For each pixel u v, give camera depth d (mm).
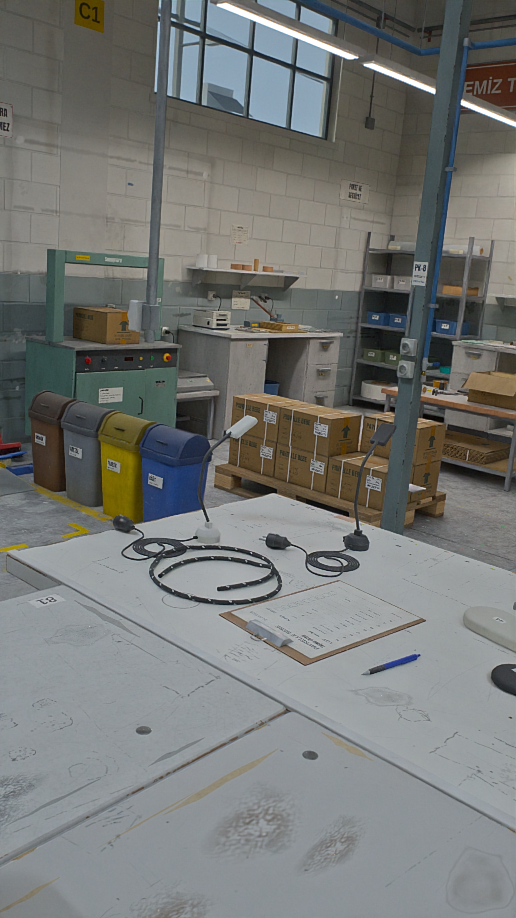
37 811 922
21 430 5824
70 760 1018
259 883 843
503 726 1204
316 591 1633
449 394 6140
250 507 2167
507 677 1316
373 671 1322
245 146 6817
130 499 4290
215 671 1268
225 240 6885
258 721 1140
